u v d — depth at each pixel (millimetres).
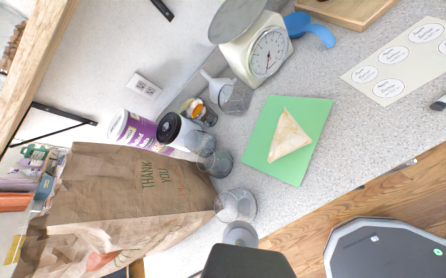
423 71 286
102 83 515
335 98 360
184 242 491
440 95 265
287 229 1096
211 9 485
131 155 332
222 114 563
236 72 525
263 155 412
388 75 314
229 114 542
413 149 265
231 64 501
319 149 348
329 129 348
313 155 351
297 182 346
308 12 461
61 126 565
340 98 354
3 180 1511
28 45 218
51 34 220
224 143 516
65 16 250
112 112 603
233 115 530
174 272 479
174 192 335
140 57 504
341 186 306
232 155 483
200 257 442
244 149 463
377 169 284
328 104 356
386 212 849
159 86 602
